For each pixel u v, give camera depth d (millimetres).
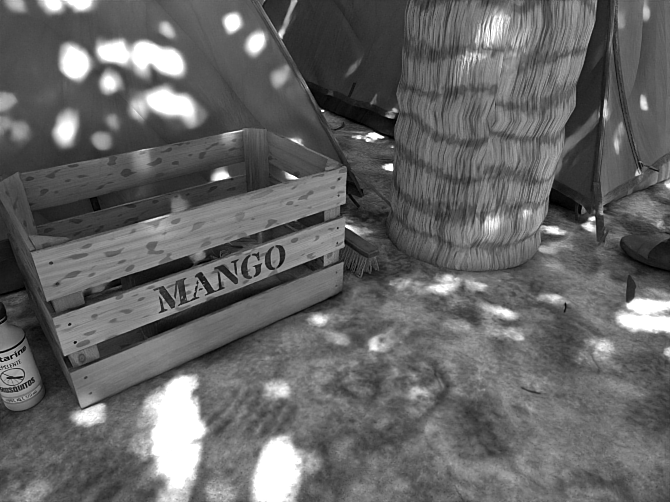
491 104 913
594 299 1006
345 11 2068
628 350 875
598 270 1102
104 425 715
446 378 814
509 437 717
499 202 1008
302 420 729
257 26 1198
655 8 1442
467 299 996
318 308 959
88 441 692
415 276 1061
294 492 634
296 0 2311
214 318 813
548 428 730
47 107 1003
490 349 870
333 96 2114
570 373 825
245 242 1046
